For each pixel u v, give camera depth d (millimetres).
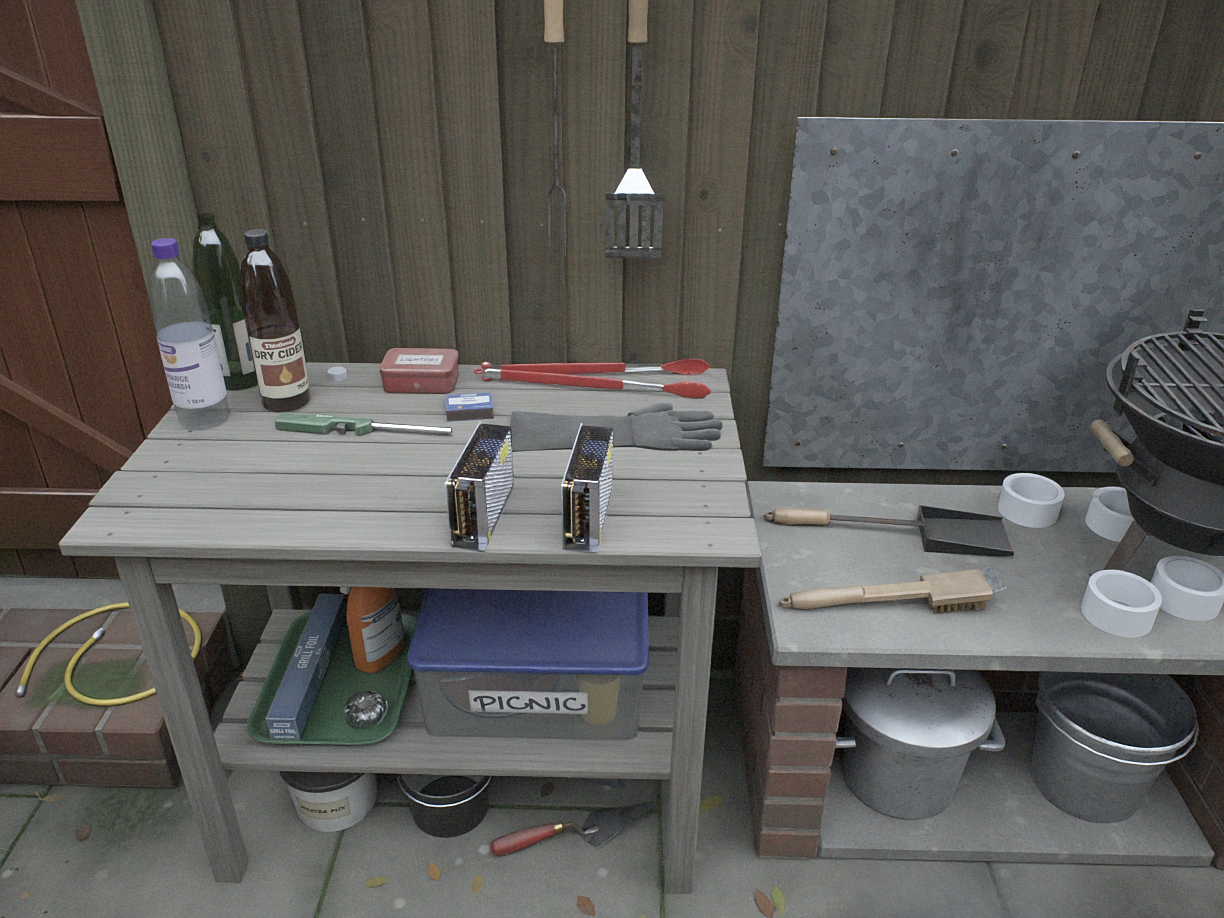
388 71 1507
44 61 1562
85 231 1704
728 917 1624
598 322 1709
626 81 1511
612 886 1672
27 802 1812
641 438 1487
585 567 1315
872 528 1704
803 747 1570
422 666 1539
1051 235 1585
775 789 1623
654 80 1504
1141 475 1458
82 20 1454
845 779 1821
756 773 1723
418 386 1618
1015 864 1713
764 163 1567
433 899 1649
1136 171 1530
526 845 1712
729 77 1497
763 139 1548
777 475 1869
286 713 1590
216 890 1660
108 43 1469
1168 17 1447
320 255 1654
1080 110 1517
